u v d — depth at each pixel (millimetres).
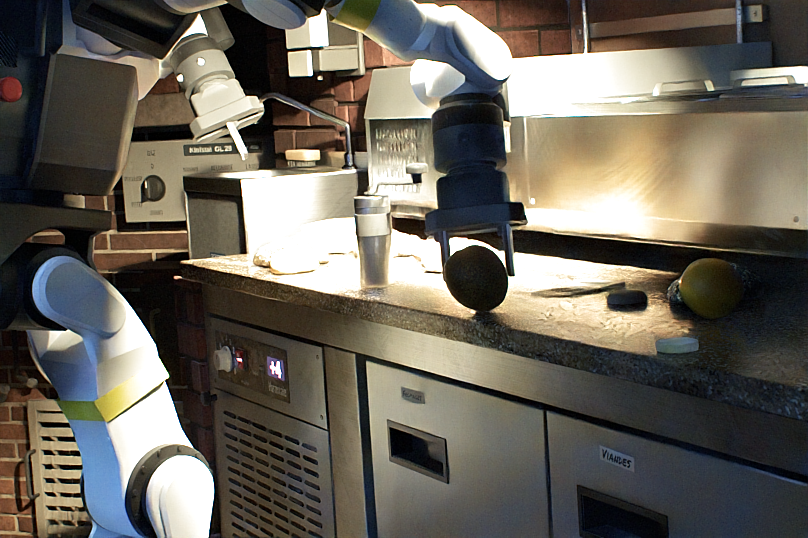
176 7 2030
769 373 1487
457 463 2042
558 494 1836
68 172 2199
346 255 2724
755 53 2622
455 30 1959
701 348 1636
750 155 1993
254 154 3712
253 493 2688
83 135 2196
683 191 2118
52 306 2200
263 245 2993
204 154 3762
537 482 1874
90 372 2278
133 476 2331
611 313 1902
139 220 3853
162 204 3823
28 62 2148
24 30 2142
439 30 1957
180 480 2338
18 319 2212
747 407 1482
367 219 2267
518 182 2478
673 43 2878
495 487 1963
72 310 2221
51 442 4108
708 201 2074
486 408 1960
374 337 2223
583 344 1710
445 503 2083
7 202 2175
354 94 3128
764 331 1713
